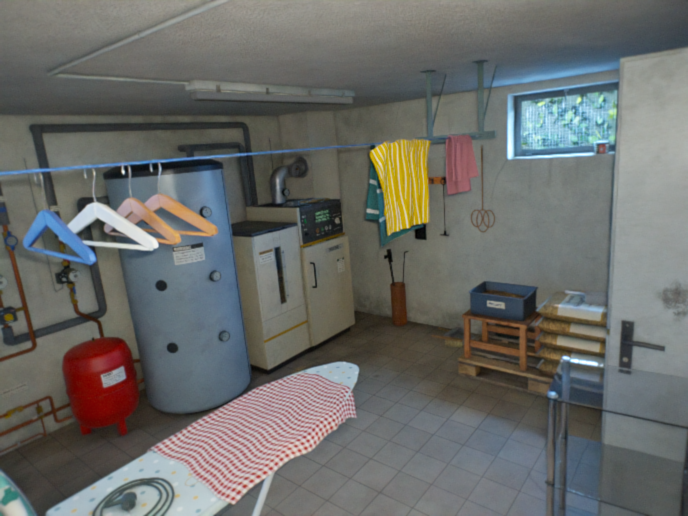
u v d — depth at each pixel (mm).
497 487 2447
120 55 1623
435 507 2348
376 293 5020
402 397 3389
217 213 3259
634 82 1501
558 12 1535
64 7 1101
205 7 1138
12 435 3136
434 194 4321
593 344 2990
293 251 3980
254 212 4310
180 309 3170
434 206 4349
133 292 3213
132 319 3357
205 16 1261
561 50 2275
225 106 3507
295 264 4012
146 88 2373
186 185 3050
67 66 1647
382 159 1735
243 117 4417
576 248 3661
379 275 4939
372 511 2356
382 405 3307
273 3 1200
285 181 4897
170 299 3144
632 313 1658
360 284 5132
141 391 3806
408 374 3718
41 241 3179
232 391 3470
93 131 3325
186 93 2665
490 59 2366
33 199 3110
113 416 3120
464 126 3997
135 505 1279
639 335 1660
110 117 3468
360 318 5017
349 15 1367
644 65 1475
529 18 1583
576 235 3639
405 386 3539
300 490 2544
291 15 1318
